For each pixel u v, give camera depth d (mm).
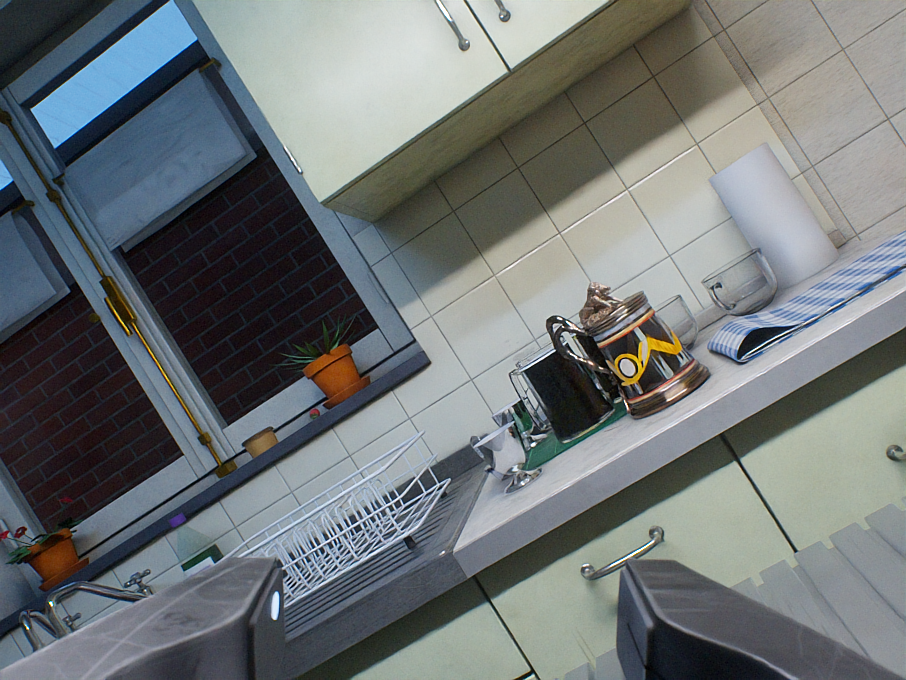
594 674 811
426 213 1507
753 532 901
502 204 1483
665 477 912
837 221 1401
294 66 1195
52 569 1703
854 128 1385
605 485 900
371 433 1556
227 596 114
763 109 1406
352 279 1701
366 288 1698
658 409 975
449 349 1519
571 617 941
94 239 1788
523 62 1148
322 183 1201
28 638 1427
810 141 1398
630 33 1339
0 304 1777
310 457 1579
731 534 905
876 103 1377
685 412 890
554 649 948
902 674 526
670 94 1422
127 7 1735
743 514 902
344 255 1700
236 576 121
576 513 907
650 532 917
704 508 908
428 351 1526
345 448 1566
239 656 109
